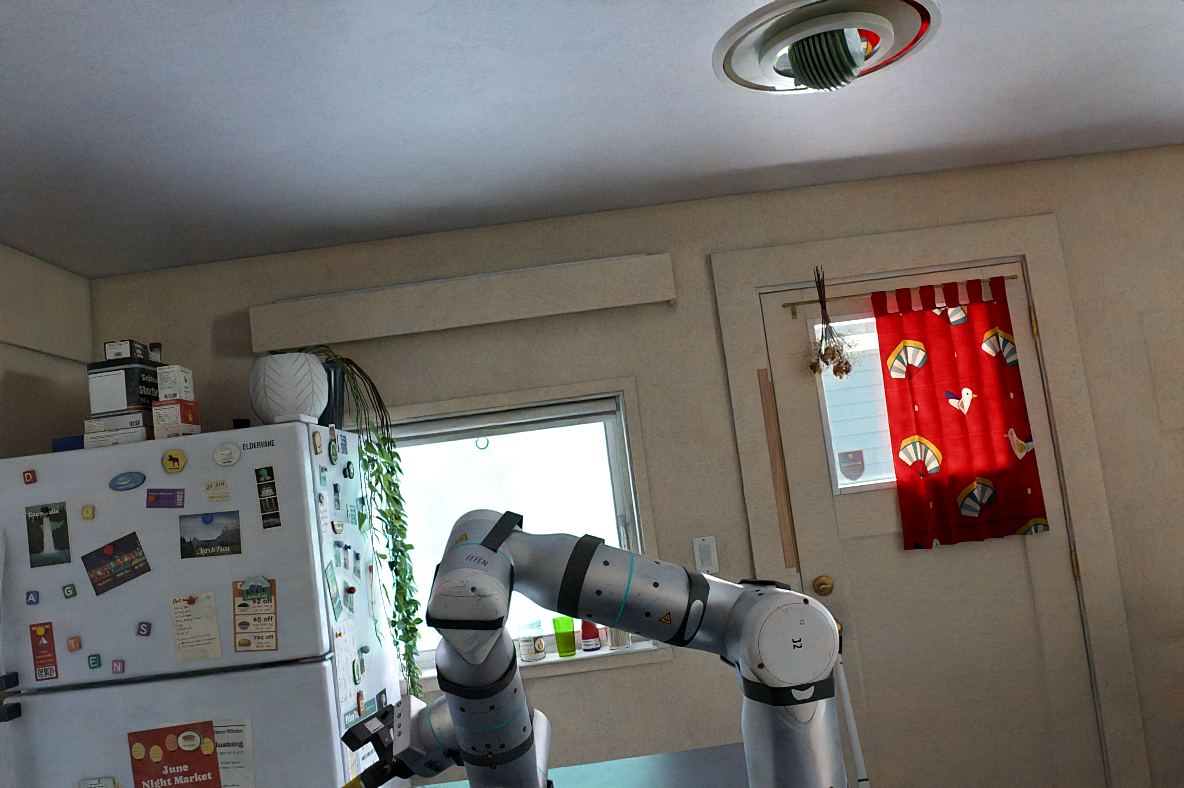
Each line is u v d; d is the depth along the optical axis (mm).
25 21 1483
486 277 2875
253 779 2064
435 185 2550
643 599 1208
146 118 1901
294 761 2070
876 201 3002
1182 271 2979
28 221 2384
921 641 2874
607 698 2843
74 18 1498
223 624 2101
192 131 1995
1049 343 2939
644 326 2960
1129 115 2674
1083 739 2830
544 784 1365
